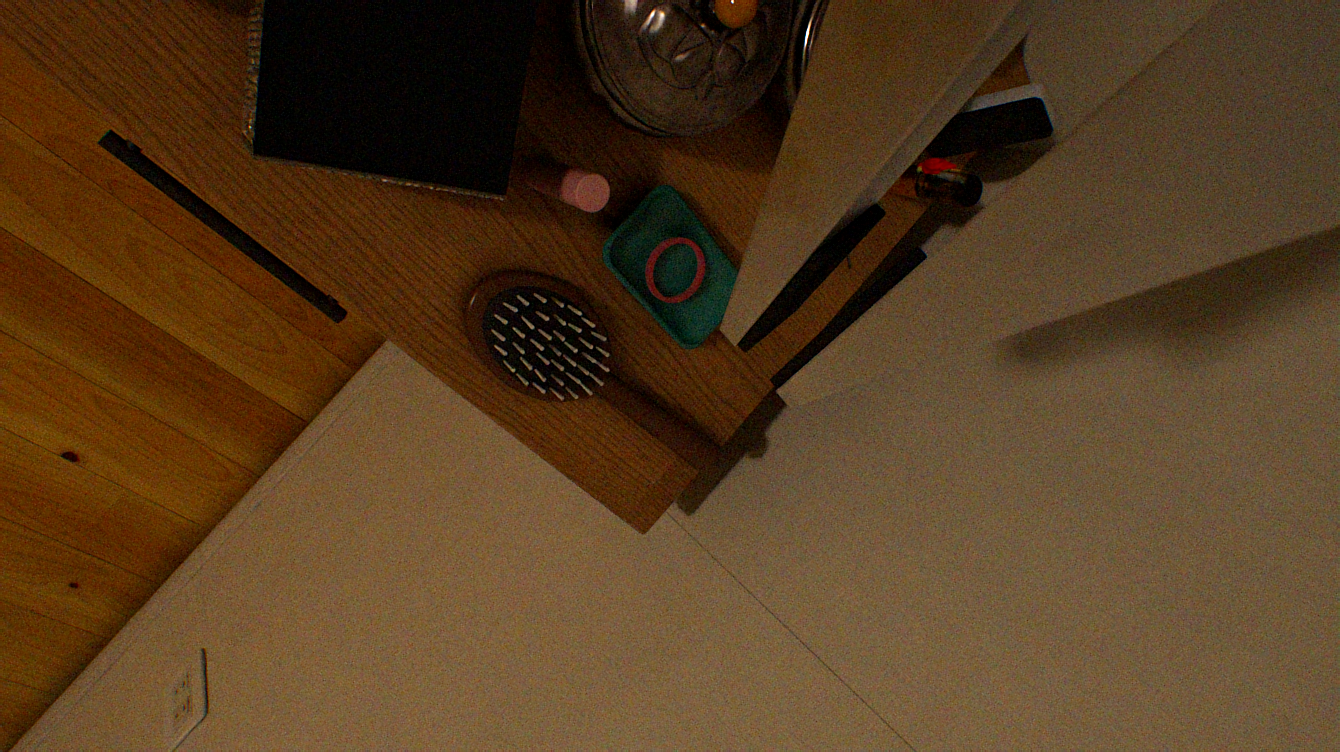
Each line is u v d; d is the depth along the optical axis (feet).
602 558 2.167
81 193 3.103
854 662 1.574
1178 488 1.408
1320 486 1.282
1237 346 1.492
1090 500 1.487
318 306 1.550
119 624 3.779
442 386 3.331
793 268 0.326
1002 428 1.684
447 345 1.388
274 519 3.543
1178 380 1.521
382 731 2.281
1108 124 0.188
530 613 2.207
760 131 1.557
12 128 2.927
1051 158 0.205
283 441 3.863
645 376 1.631
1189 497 1.388
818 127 0.264
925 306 0.278
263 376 3.706
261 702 2.740
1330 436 1.315
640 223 1.466
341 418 3.757
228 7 1.054
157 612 3.666
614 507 1.717
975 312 0.261
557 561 2.268
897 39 0.219
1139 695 1.262
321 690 2.573
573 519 2.334
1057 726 1.303
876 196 0.310
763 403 2.153
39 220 3.067
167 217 3.280
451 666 2.270
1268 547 1.276
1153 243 0.198
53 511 3.459
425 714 2.216
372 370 3.824
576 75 1.209
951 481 1.682
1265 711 1.159
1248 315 1.514
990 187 2.124
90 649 3.752
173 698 3.080
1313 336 1.423
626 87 1.177
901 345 0.302
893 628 1.568
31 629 3.587
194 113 1.077
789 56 1.353
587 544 2.236
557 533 2.340
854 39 0.230
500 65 1.023
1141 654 1.293
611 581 2.097
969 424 1.737
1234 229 0.180
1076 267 0.220
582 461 1.629
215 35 1.058
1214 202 0.180
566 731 1.893
